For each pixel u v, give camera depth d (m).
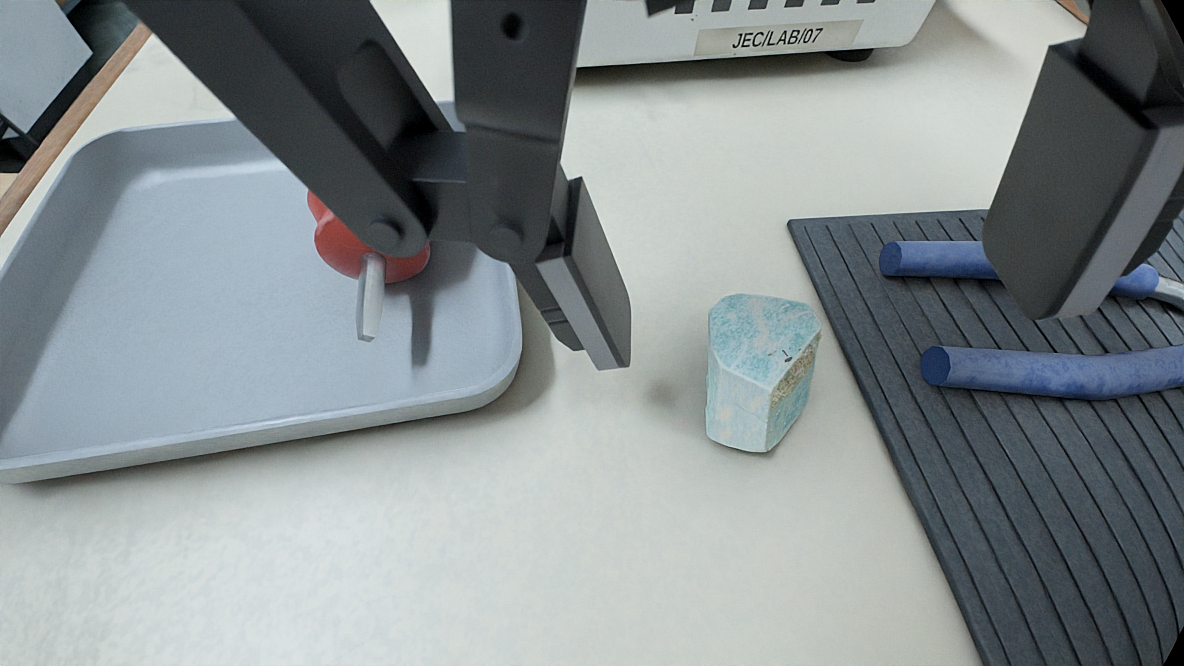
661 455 0.125
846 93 0.218
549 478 0.121
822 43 0.214
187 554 0.112
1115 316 0.145
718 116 0.209
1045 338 0.141
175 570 0.110
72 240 0.156
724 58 0.235
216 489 0.120
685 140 0.200
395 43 0.072
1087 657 0.097
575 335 0.097
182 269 0.156
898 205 0.177
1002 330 0.142
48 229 0.149
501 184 0.062
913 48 0.239
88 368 0.136
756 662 0.101
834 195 0.180
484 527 0.115
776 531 0.115
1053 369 0.122
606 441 0.127
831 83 0.222
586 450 0.125
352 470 0.123
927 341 0.140
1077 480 0.119
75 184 0.161
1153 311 0.146
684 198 0.180
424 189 0.071
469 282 0.153
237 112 0.058
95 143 0.167
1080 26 0.256
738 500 0.118
